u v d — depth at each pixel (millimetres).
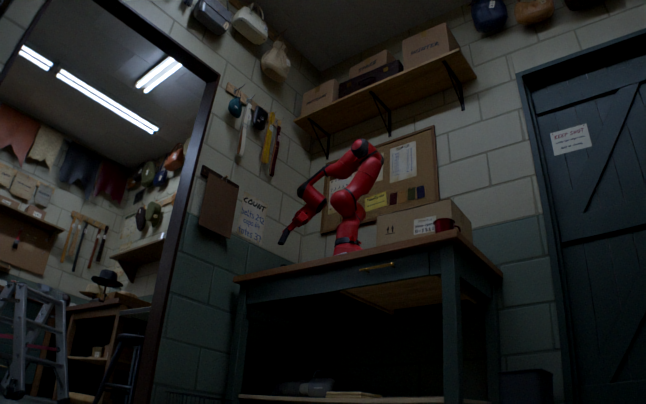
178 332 2082
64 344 2838
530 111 2371
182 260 2211
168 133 4711
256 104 2952
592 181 2052
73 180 4653
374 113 3069
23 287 2668
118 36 3453
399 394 2156
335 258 1992
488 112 2531
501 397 1544
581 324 1840
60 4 3124
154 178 4748
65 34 3415
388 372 2248
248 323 2278
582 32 2323
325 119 3164
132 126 4615
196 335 2163
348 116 3118
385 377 2246
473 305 2120
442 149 2635
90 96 4040
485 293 1923
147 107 4314
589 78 2289
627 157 1994
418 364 2167
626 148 2013
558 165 2222
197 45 2642
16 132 4188
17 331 2509
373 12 3174
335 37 3420
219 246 2435
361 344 2423
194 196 2373
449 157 2580
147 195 4957
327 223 2952
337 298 2519
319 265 2035
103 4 2209
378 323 2414
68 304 3962
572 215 2055
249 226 2659
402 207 2625
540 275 1969
